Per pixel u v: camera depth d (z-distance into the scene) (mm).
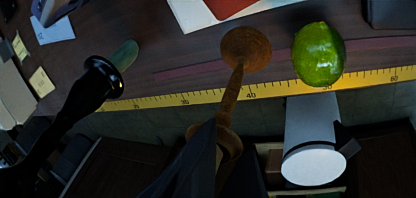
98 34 300
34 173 134
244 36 232
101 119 2272
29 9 311
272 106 1469
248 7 217
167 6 244
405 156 912
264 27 226
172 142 2088
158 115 1891
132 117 2039
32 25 336
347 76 225
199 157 99
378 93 1127
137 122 2064
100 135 2533
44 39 346
